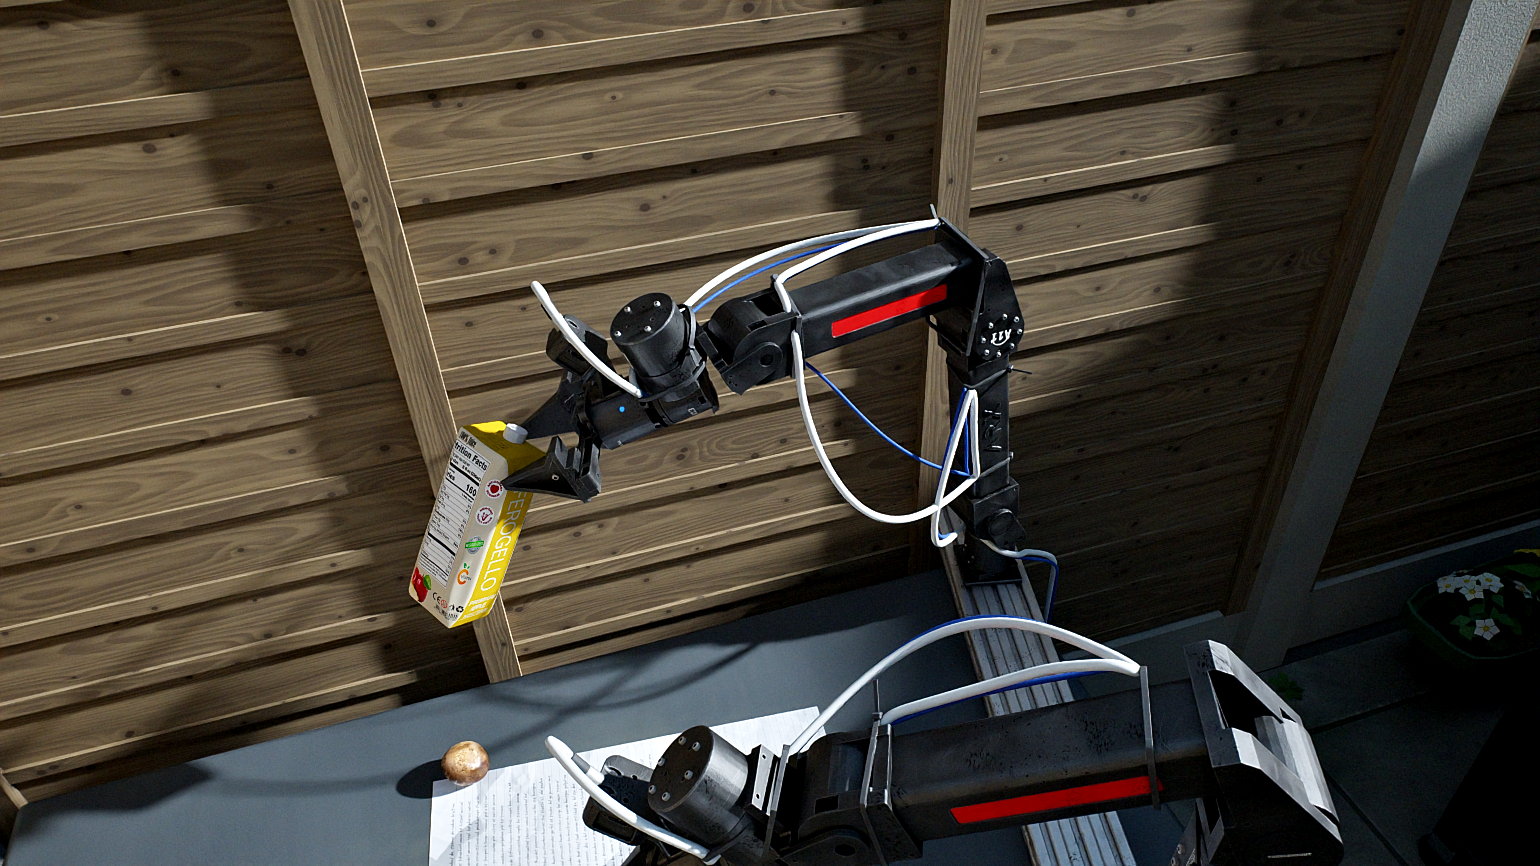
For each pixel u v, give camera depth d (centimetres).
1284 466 161.5
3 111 85.6
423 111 95.3
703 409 94.5
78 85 86.1
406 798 110.3
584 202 105.1
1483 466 181.8
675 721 116.9
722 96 103.0
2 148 86.9
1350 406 153.7
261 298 100.8
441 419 112.1
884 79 107.1
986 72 110.1
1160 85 117.1
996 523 119.6
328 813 109.2
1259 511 166.2
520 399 115.6
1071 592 166.4
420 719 118.5
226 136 91.5
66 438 102.7
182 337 100.1
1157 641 179.0
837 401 129.6
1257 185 130.1
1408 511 181.7
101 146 89.1
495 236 104.3
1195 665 60.2
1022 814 62.3
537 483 95.2
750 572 142.2
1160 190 126.0
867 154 111.6
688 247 110.9
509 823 107.4
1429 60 124.8
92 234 92.5
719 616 145.2
